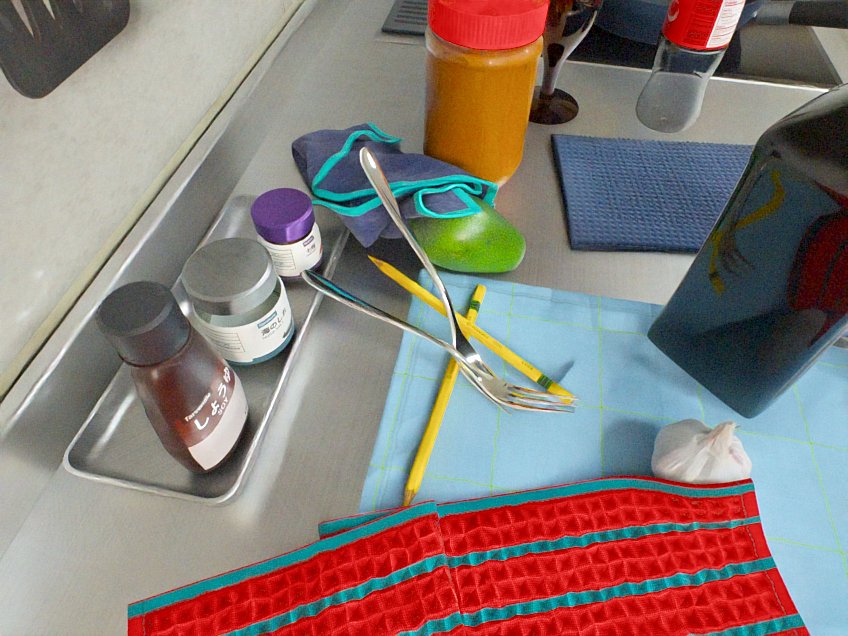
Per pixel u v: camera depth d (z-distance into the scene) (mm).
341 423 331
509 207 457
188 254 408
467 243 369
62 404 304
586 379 353
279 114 530
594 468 316
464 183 402
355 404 339
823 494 310
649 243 425
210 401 272
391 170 420
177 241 391
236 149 456
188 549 284
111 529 289
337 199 424
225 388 285
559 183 478
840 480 315
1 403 279
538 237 435
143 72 360
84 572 276
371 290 397
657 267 418
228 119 440
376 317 353
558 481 311
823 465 321
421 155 415
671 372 358
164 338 226
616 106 558
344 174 436
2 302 281
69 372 306
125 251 346
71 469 288
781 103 569
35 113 283
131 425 323
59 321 326
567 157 491
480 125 404
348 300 359
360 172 432
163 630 259
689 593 274
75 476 306
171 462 310
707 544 287
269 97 503
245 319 344
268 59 500
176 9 384
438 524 284
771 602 272
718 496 271
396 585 267
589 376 355
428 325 377
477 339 359
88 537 286
